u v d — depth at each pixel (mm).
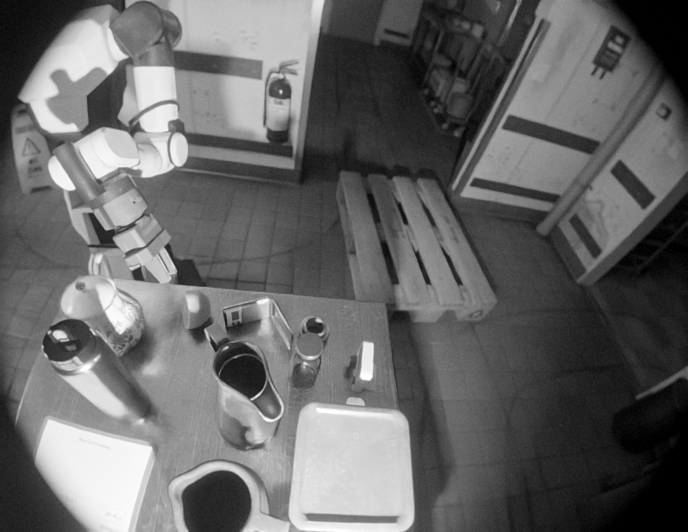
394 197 2505
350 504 459
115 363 430
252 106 2070
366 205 2222
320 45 5206
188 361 638
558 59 1874
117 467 485
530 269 2488
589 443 1625
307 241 2177
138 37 597
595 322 2261
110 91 674
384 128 3542
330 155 2942
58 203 1929
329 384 671
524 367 1878
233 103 2045
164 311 696
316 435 515
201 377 624
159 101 683
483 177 2582
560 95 2057
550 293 2358
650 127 1928
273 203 2354
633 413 1616
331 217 2388
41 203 1898
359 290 1955
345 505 456
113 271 987
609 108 2116
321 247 2170
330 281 1995
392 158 3142
